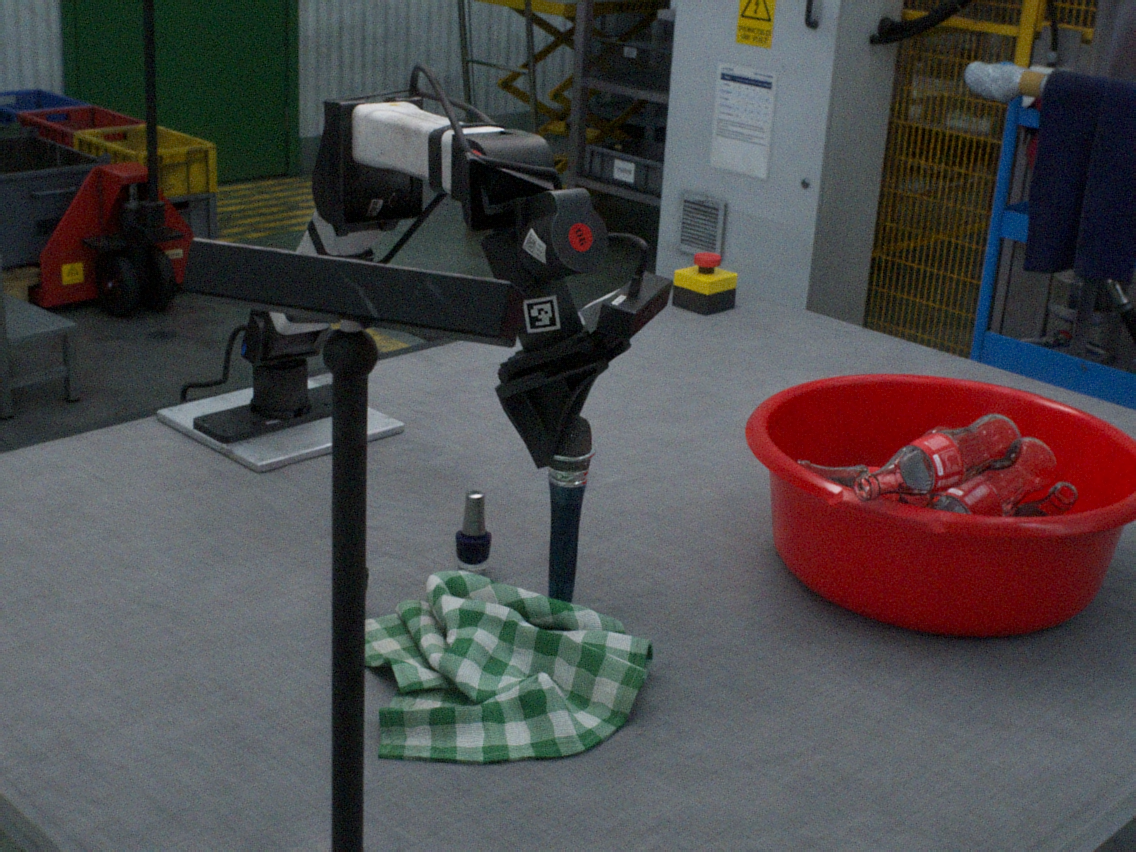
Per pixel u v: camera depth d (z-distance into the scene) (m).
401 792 1.180
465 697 1.302
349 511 0.818
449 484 1.719
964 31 5.803
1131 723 1.328
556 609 1.370
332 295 0.773
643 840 1.141
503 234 1.359
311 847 1.112
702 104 4.672
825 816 1.180
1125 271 3.252
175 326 4.944
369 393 1.968
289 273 0.780
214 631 1.390
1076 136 3.259
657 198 5.754
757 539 1.630
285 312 0.798
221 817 1.138
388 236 6.103
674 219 4.849
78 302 5.119
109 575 1.477
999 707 1.342
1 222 4.842
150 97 4.717
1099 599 1.544
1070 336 3.831
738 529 1.651
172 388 4.432
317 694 1.302
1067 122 3.267
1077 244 3.290
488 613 1.333
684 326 2.298
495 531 1.614
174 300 5.194
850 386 1.689
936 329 5.359
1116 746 1.293
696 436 1.892
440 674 1.308
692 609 1.479
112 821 1.126
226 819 1.136
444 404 1.946
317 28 6.876
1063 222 3.323
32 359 4.591
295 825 1.134
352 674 0.853
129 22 6.246
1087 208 3.256
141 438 1.792
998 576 1.403
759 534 1.642
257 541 1.562
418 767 1.212
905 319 5.448
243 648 1.365
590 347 1.353
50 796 1.150
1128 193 3.205
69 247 4.932
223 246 0.791
